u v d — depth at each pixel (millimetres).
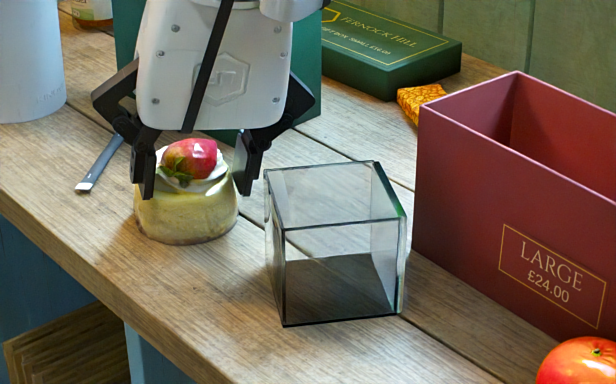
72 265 768
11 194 827
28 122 940
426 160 707
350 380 629
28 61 915
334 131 916
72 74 1033
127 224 786
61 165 868
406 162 866
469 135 663
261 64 681
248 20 658
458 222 700
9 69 912
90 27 1147
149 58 660
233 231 776
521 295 671
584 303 625
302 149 887
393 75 957
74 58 1070
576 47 959
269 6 603
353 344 659
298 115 742
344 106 960
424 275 724
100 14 1120
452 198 697
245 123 706
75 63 1058
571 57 968
